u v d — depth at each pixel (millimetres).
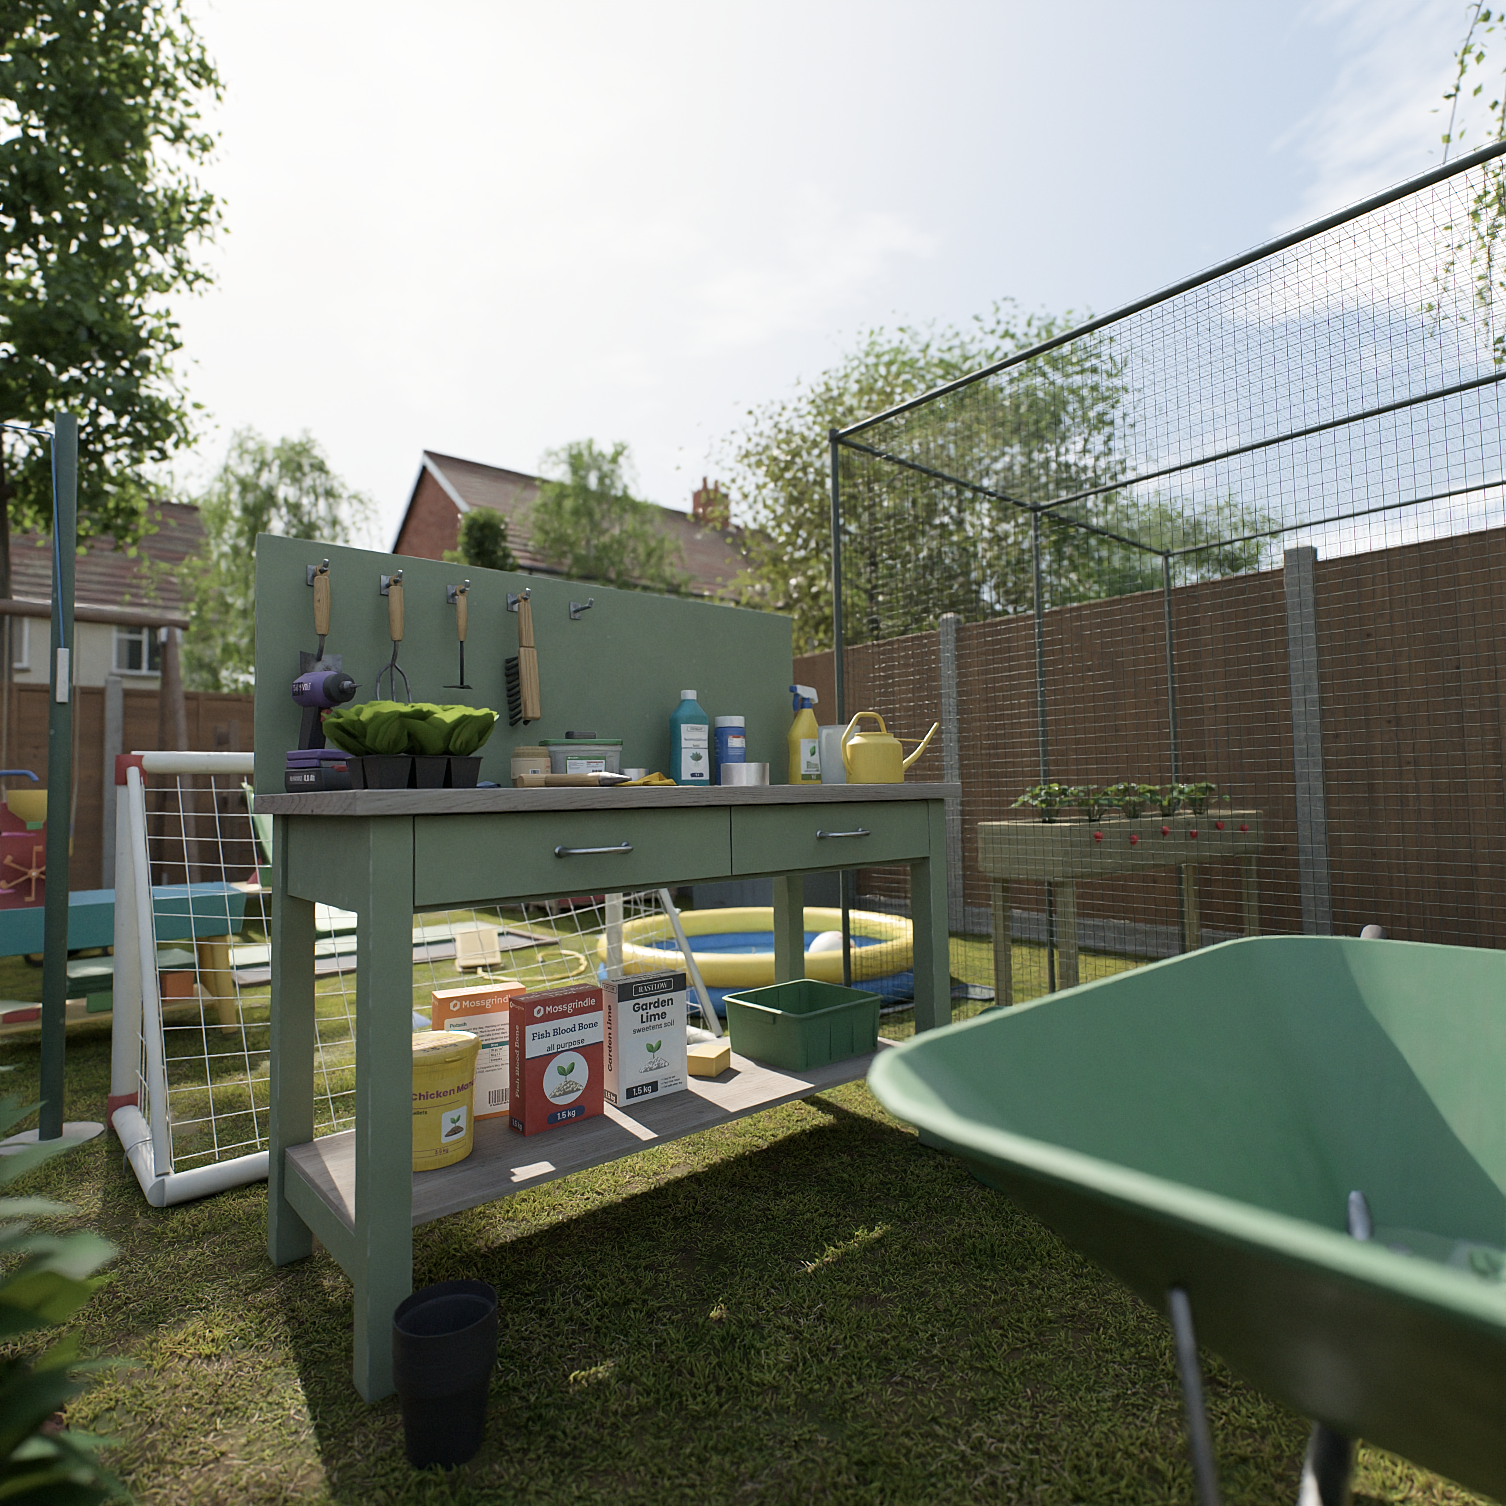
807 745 2486
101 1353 1379
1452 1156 964
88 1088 2657
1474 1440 495
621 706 2222
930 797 2078
